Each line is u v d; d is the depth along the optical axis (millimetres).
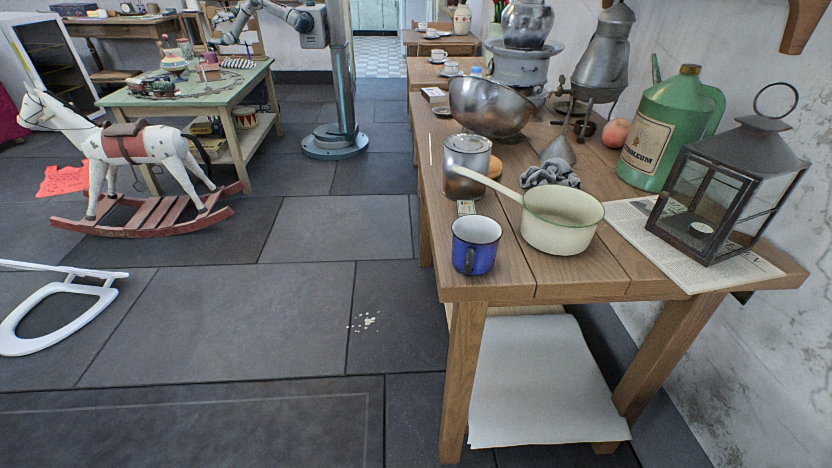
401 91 4368
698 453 948
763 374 772
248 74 2517
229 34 2478
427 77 2060
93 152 1851
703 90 756
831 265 646
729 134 606
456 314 769
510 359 1206
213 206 2130
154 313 1644
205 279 1819
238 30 2460
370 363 1457
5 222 2175
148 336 1546
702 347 925
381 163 2854
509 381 1143
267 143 3125
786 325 724
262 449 1199
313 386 1376
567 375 1161
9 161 2799
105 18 3536
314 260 1943
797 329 704
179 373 1412
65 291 1733
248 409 1304
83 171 2658
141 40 4062
